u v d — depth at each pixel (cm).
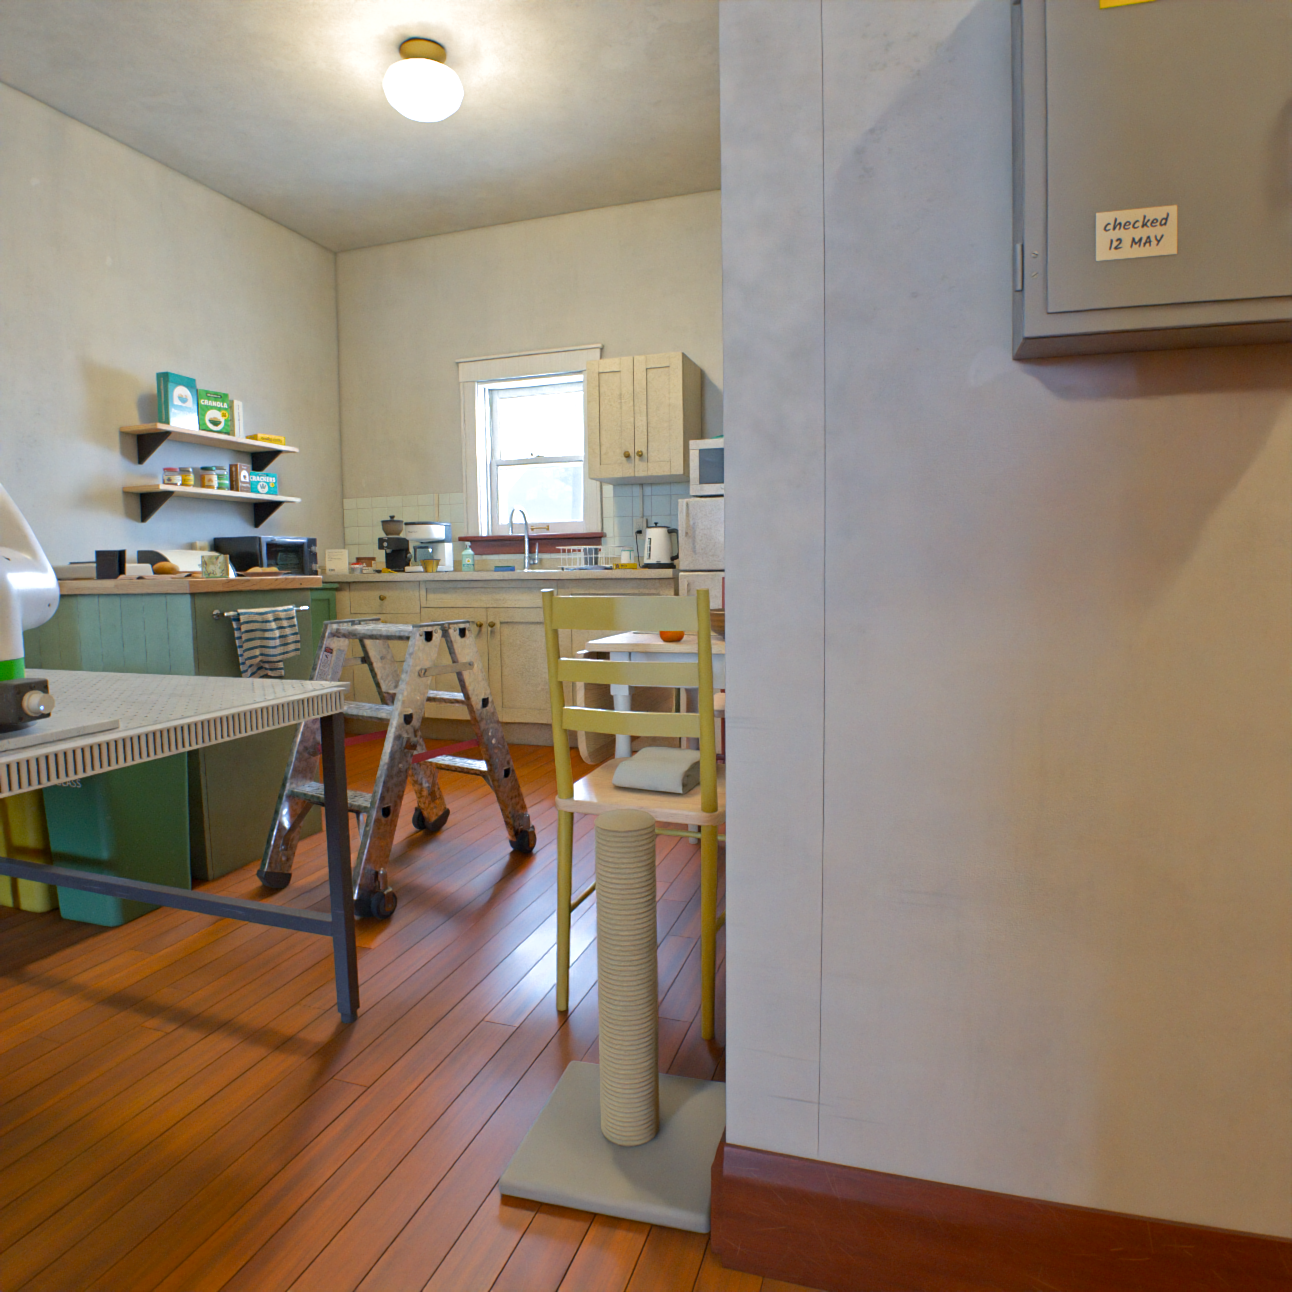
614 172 409.5
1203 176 73.4
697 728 157.9
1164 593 85.8
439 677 443.9
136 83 318.1
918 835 95.9
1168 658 86.2
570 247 458.6
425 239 486.2
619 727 161.8
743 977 104.2
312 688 156.9
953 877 95.1
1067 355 86.2
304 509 486.4
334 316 507.5
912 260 90.6
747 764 101.6
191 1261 107.0
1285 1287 85.5
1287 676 82.8
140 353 377.8
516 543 482.8
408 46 299.9
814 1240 102.2
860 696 96.6
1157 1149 90.5
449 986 183.1
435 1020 168.9
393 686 274.9
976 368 89.6
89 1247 108.6
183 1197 118.7
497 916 220.6
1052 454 88.0
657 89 336.2
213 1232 112.2
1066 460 87.6
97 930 211.3
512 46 305.2
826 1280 102.2
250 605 261.5
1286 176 71.3
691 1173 120.2
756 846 102.2
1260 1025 86.2
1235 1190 88.2
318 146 375.4
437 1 278.3
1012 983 94.0
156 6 273.3
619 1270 106.3
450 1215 116.1
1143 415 84.9
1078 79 75.8
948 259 89.5
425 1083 147.6
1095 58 75.2
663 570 395.8
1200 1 72.0
